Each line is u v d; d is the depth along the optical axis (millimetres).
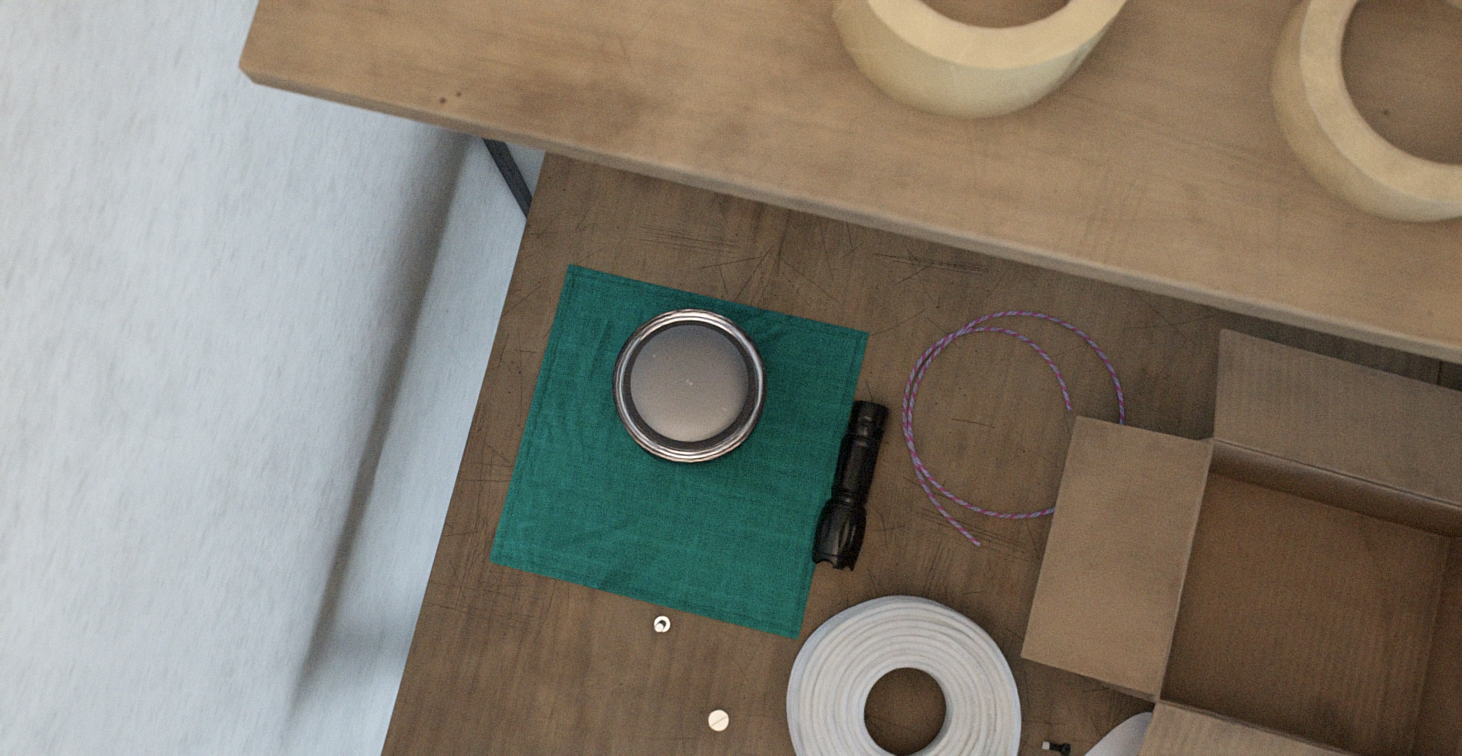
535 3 468
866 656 921
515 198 1338
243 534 797
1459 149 459
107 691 660
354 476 1002
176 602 720
